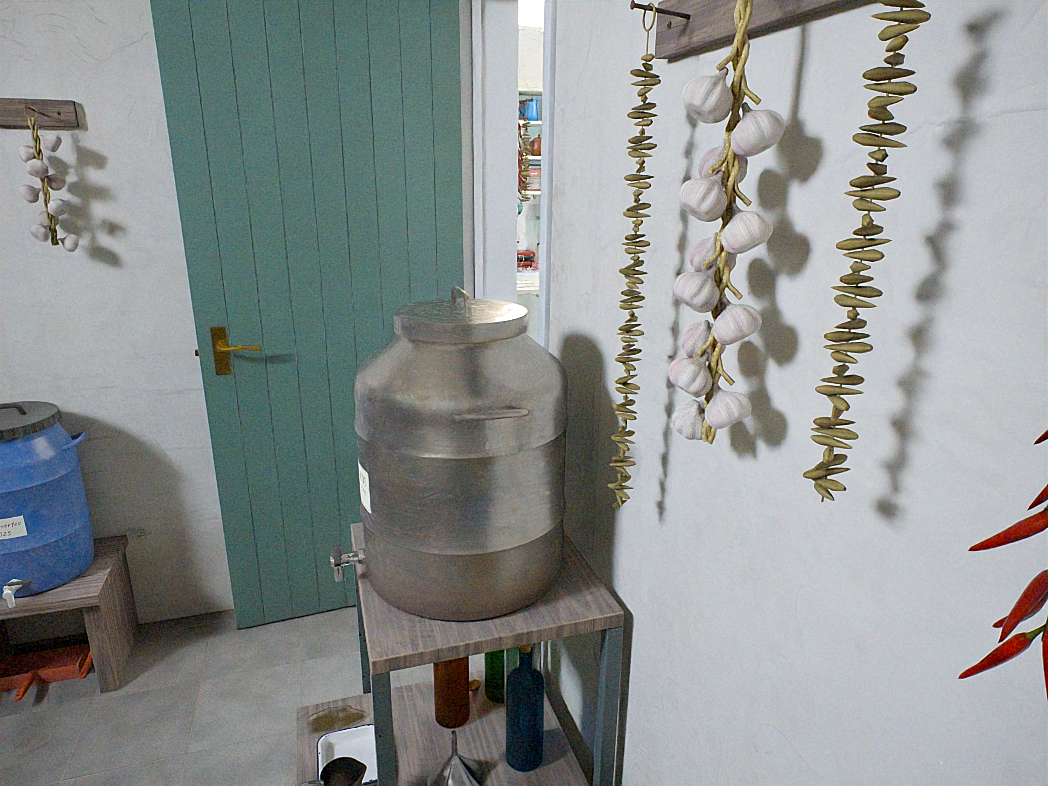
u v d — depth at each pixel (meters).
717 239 0.731
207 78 1.867
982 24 0.514
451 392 1.040
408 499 1.097
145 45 1.915
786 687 0.807
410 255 2.210
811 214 0.704
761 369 0.804
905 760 0.644
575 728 1.566
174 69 1.834
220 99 1.893
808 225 0.709
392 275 2.207
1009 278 0.510
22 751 1.869
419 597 1.147
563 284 1.407
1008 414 0.520
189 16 1.813
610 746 1.278
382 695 1.091
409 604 1.161
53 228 1.905
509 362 1.096
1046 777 0.514
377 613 1.179
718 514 0.918
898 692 0.645
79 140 1.934
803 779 0.791
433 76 2.079
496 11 2.125
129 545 2.310
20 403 2.020
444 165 2.167
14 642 2.290
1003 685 0.542
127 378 2.154
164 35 1.804
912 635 0.624
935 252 0.569
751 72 0.777
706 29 0.815
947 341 0.565
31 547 1.900
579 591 1.248
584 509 1.397
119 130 1.955
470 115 2.193
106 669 2.063
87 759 1.846
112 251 2.039
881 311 0.628
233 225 1.995
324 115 2.000
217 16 1.835
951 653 0.585
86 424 2.158
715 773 0.981
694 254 0.755
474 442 1.053
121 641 2.166
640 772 1.235
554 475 1.174
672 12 0.836
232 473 2.202
